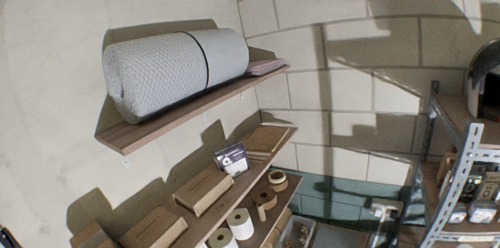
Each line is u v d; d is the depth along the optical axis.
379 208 0.875
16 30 0.231
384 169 0.842
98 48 0.427
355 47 0.709
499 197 0.321
